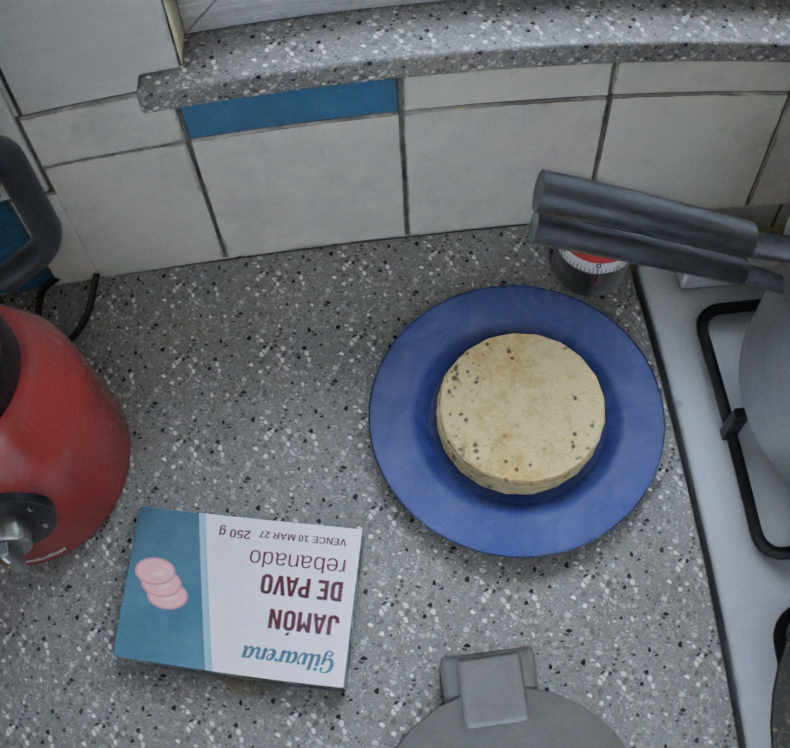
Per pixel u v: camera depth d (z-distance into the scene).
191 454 0.683
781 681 0.548
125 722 0.594
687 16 0.576
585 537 0.629
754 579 0.633
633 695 0.594
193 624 0.605
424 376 0.691
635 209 0.480
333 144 0.649
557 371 0.672
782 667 0.552
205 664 0.592
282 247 0.754
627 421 0.669
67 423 0.571
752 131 0.676
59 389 0.568
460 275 0.744
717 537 0.648
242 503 0.665
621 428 0.668
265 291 0.744
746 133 0.678
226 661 0.593
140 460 0.681
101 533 0.656
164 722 0.594
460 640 0.616
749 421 0.633
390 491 0.666
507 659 0.565
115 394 0.707
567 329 0.704
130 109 0.585
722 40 0.565
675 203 0.486
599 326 0.703
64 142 0.602
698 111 0.652
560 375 0.670
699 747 0.574
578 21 0.572
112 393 0.677
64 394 0.571
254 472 0.675
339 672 0.589
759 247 0.495
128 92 0.575
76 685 0.605
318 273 0.749
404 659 0.612
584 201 0.476
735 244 0.490
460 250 0.755
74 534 0.625
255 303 0.739
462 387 0.668
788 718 0.541
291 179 0.678
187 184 0.666
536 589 0.630
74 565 0.646
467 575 0.636
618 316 0.724
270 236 0.738
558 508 0.642
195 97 0.565
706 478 0.669
